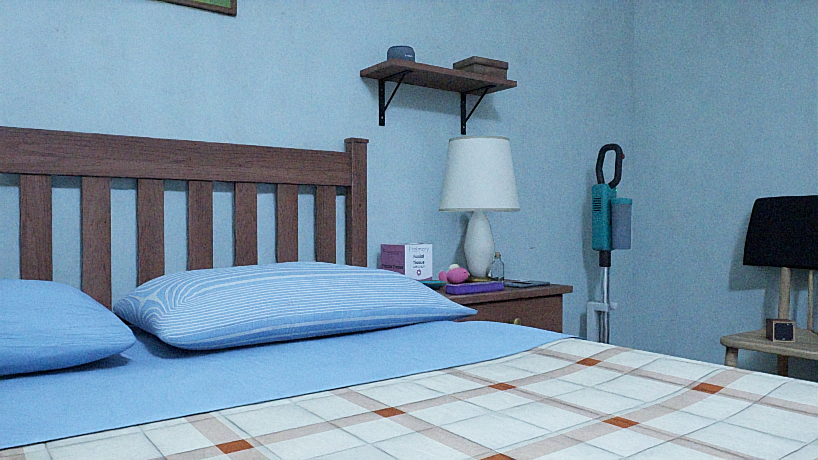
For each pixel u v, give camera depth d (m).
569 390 0.829
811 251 2.059
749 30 2.315
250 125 1.686
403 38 1.985
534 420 0.705
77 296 1.038
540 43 2.363
